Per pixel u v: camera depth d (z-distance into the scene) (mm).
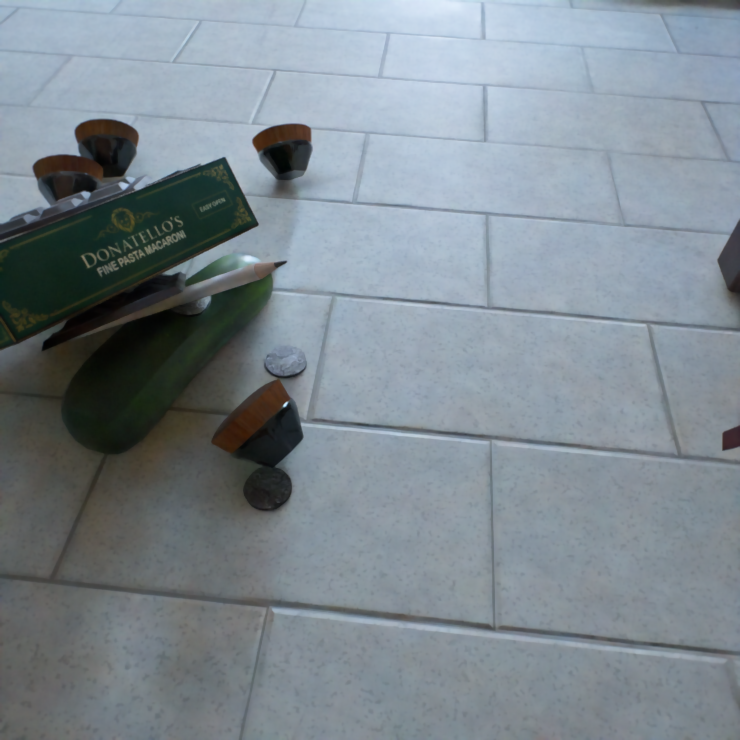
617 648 274
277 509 312
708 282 428
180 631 274
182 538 301
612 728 254
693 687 265
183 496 316
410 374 370
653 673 268
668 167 517
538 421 350
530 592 289
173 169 497
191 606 281
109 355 310
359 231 454
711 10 729
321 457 332
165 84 585
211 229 307
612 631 279
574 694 262
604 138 543
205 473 324
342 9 704
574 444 341
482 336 391
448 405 356
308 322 395
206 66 609
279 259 432
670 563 300
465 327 395
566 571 296
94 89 575
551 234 457
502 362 377
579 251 445
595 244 451
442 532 307
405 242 447
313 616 280
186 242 297
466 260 436
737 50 662
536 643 275
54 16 674
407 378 368
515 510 315
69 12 681
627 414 355
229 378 364
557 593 289
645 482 327
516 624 280
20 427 339
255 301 371
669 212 478
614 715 257
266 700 258
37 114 545
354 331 391
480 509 315
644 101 587
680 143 541
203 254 433
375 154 518
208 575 290
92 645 270
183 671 264
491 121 557
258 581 289
